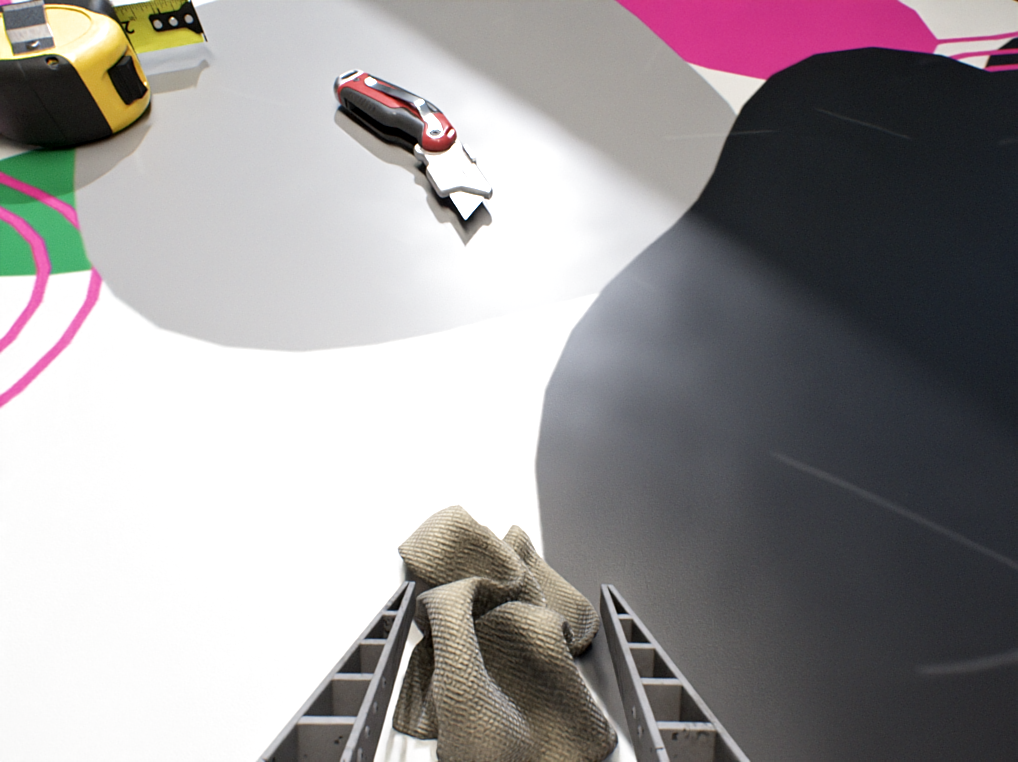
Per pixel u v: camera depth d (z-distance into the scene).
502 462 0.256
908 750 0.198
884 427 0.269
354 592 0.224
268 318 0.300
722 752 0.130
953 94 0.427
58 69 0.342
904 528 0.242
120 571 0.227
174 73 0.429
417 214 0.347
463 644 0.178
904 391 0.280
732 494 0.249
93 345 0.289
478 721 0.177
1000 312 0.309
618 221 0.346
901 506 0.247
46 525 0.237
